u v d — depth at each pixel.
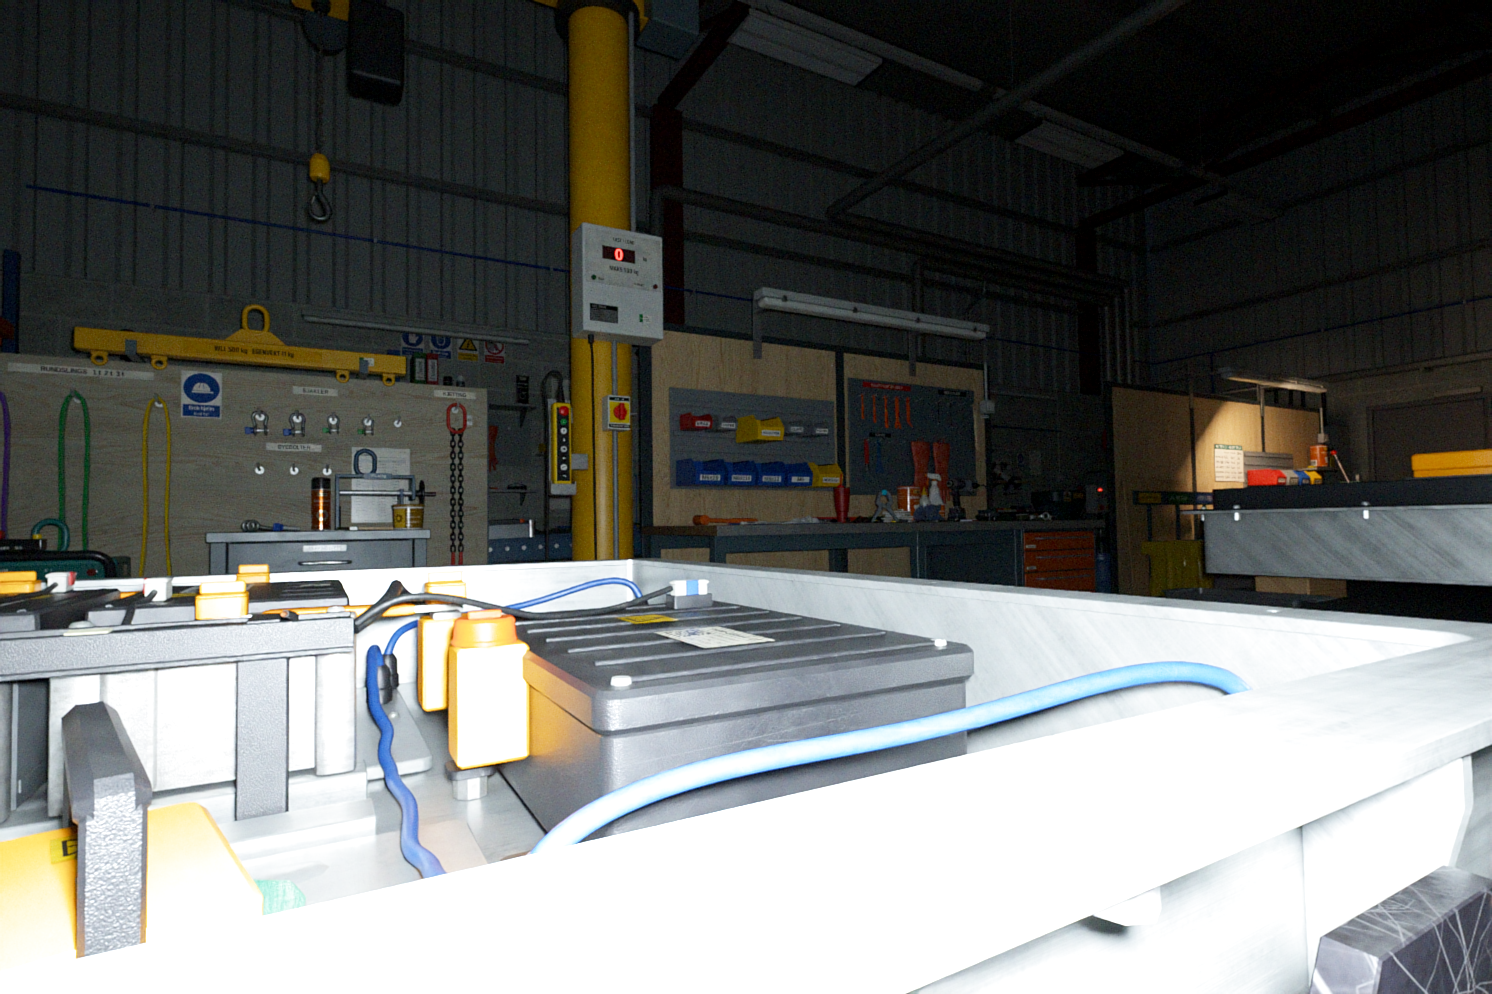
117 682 0.431
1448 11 6.549
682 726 0.324
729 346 3.815
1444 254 7.606
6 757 0.404
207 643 0.400
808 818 0.111
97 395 2.545
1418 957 0.118
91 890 0.189
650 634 0.469
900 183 8.101
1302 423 6.719
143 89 4.944
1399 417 7.906
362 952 0.077
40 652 0.367
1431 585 1.883
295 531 2.301
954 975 0.128
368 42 2.560
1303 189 8.780
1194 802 0.115
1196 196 9.849
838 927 0.081
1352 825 0.178
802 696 0.350
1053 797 0.118
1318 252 8.679
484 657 0.403
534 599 0.891
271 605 0.515
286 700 0.417
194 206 5.056
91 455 2.531
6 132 4.600
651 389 3.591
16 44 4.642
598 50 2.932
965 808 0.114
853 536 3.259
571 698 0.333
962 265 8.016
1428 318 7.786
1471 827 0.240
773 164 7.404
